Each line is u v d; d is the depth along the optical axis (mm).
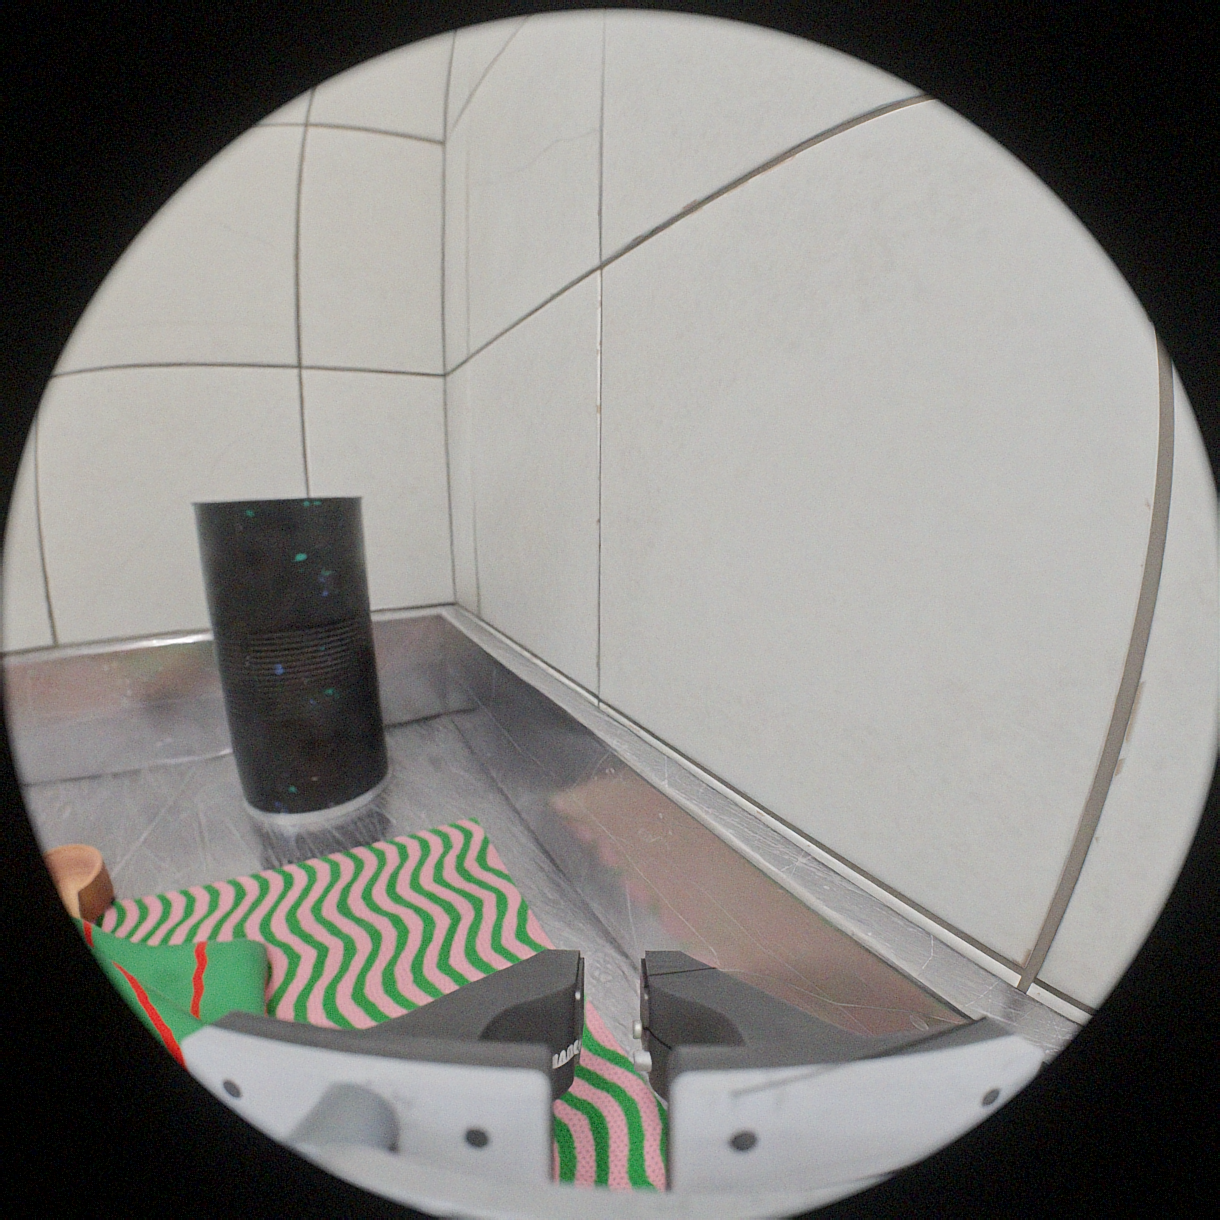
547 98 242
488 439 365
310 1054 51
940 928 125
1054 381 91
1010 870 108
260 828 313
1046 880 102
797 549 152
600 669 263
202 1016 171
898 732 131
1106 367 83
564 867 283
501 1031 84
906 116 102
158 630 374
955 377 108
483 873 285
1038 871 103
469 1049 56
